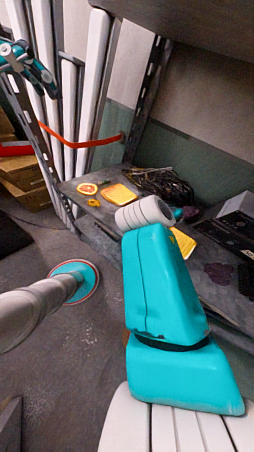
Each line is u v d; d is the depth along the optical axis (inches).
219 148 14.25
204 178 17.51
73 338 32.37
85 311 35.97
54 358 29.83
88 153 20.87
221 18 3.91
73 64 13.02
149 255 4.15
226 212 12.94
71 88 14.53
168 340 2.80
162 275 3.60
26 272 38.67
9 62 3.88
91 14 10.44
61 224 50.24
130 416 2.22
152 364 2.63
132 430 2.04
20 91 8.23
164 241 4.31
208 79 11.31
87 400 27.31
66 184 17.23
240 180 15.12
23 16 11.86
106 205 16.42
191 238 15.96
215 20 4.20
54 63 13.79
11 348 8.23
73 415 25.92
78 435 24.75
